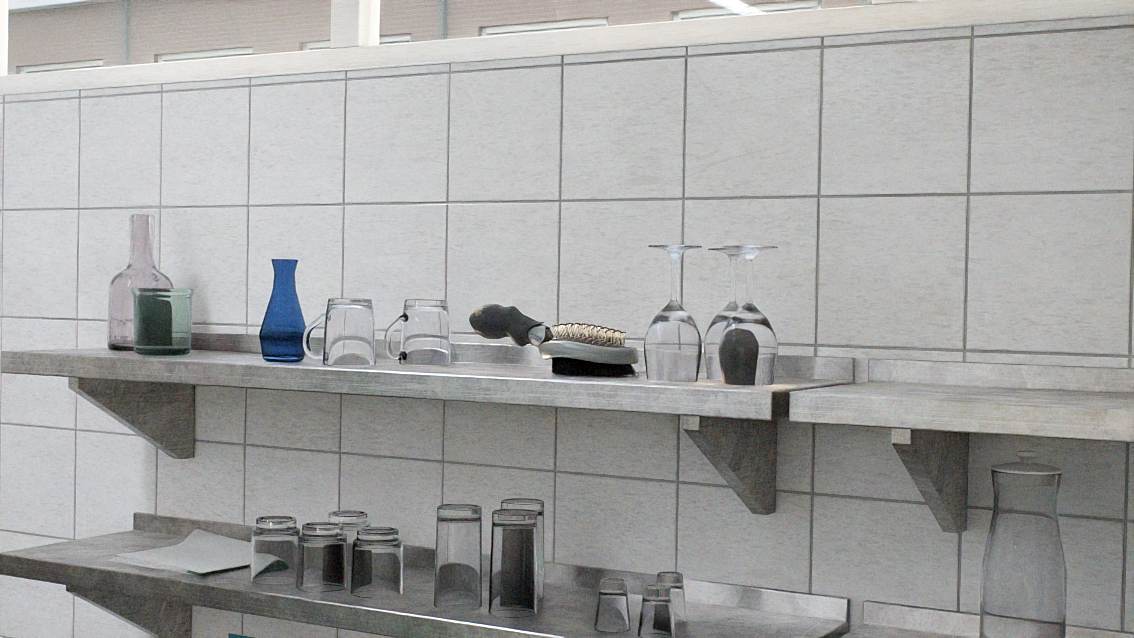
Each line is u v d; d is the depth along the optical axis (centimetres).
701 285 208.8
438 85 230.4
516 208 223.6
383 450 236.1
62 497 271.7
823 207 199.9
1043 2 192.4
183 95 256.3
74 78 279.1
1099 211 182.6
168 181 258.2
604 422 216.6
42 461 274.1
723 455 187.3
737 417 174.0
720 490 207.6
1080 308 183.8
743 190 205.6
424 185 231.8
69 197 270.2
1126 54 180.9
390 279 235.2
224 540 239.5
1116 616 182.0
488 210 226.1
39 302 274.2
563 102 219.5
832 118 199.2
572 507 219.3
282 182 245.7
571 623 193.3
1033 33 186.5
